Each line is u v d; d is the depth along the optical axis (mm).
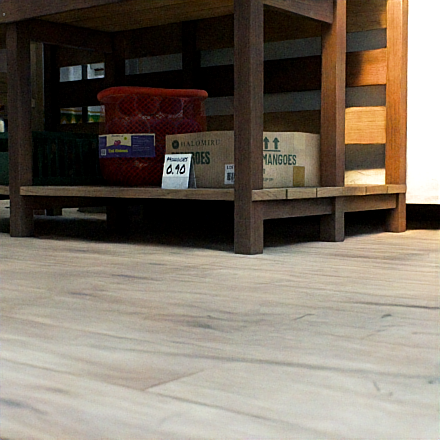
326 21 1843
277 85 2422
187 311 977
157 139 2115
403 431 526
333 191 1866
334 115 1881
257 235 1632
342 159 1910
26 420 552
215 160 1800
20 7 1955
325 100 1893
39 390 627
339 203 1906
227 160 1777
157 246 1815
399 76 2156
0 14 2003
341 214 1916
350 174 2353
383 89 2273
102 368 696
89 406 584
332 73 1878
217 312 970
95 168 2372
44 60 3028
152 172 2045
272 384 642
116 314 957
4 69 3494
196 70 2610
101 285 1200
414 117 2221
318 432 525
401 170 2181
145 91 2005
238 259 1546
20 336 831
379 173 2296
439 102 2175
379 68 2214
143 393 618
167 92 2014
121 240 1974
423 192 2217
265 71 2446
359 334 838
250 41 1589
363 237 2047
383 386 635
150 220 2765
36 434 522
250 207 1611
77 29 2202
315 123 2349
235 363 712
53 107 3026
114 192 1847
